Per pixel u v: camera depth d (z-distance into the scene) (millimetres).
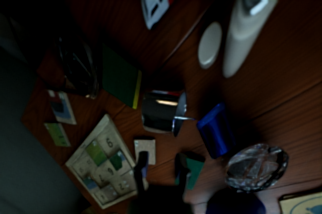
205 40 207
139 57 257
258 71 218
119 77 266
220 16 208
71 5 263
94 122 362
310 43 198
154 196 69
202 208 389
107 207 568
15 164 754
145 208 64
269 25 200
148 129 271
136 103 294
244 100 237
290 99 223
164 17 226
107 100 318
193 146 302
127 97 278
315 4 188
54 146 471
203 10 211
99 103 329
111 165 418
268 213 329
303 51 202
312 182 269
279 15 195
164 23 228
